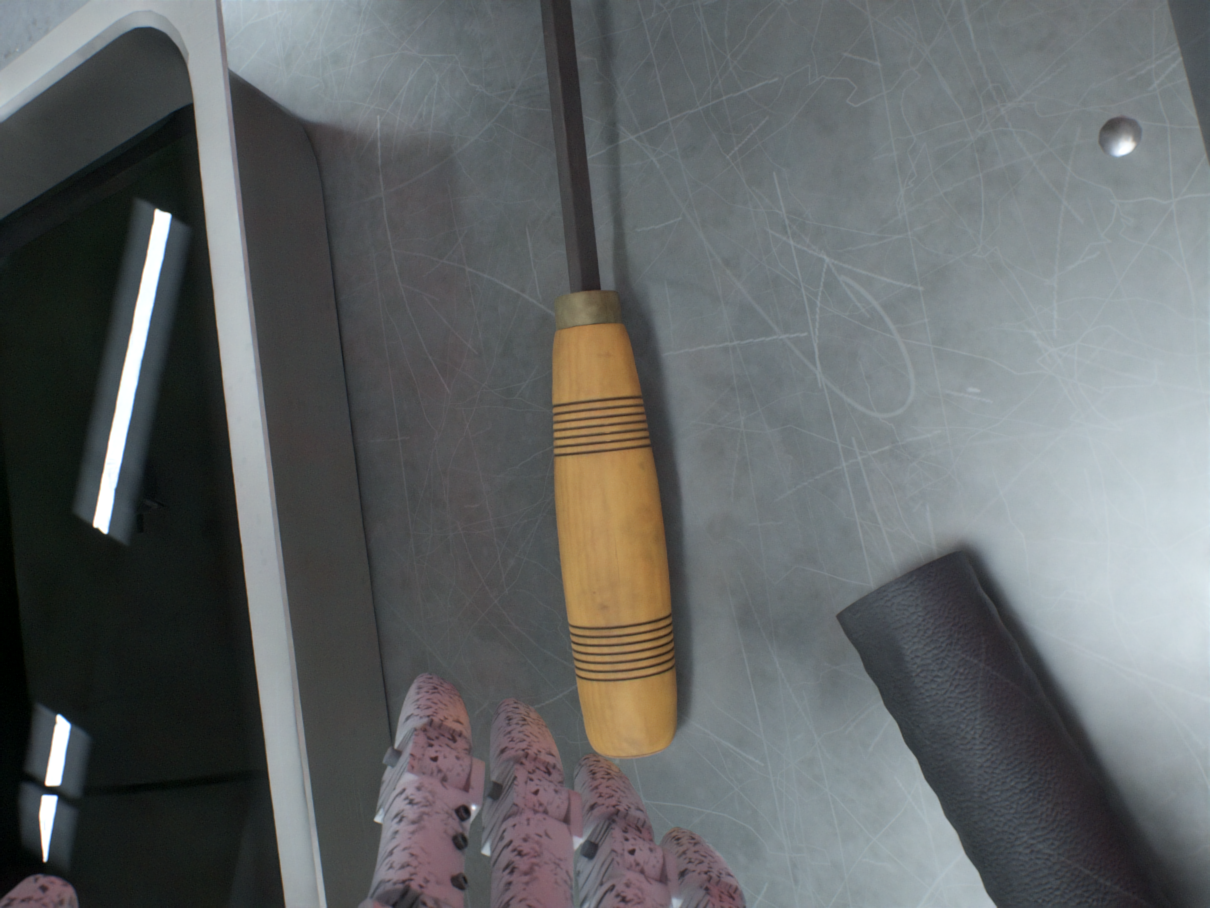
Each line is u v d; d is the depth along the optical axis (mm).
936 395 259
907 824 263
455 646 347
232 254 312
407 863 149
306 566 334
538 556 328
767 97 285
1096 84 239
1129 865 212
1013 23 249
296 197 363
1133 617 234
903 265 264
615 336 283
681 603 300
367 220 371
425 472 355
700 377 297
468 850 344
